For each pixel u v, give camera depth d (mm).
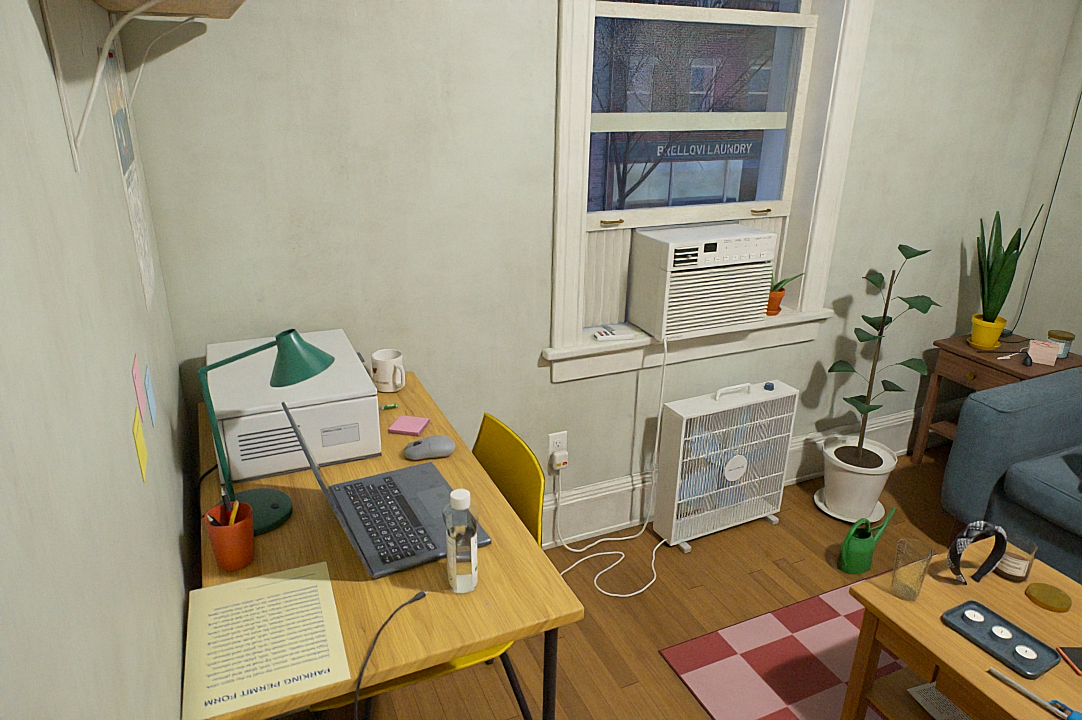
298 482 1496
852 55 2338
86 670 527
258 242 1798
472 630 1111
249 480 1496
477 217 2014
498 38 1871
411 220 1940
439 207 1959
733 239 2287
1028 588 1686
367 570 1199
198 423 1738
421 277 2006
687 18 2185
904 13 2389
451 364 2137
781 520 2698
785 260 2669
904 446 3178
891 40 2404
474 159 1954
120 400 854
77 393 631
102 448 705
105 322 830
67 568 516
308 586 1197
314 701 1005
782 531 2633
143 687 733
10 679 376
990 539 1886
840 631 2156
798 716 1867
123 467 807
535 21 1896
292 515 1386
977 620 1577
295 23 1670
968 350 2825
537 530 1414
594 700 1910
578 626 2164
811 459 2945
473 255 2048
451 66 1847
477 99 1903
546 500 2448
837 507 2717
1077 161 2780
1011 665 1468
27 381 486
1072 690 1424
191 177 1689
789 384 2765
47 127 671
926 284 2897
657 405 2525
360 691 1331
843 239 2623
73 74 864
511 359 2216
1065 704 1392
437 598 1177
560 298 2198
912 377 3063
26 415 472
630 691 1940
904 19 2397
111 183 1060
